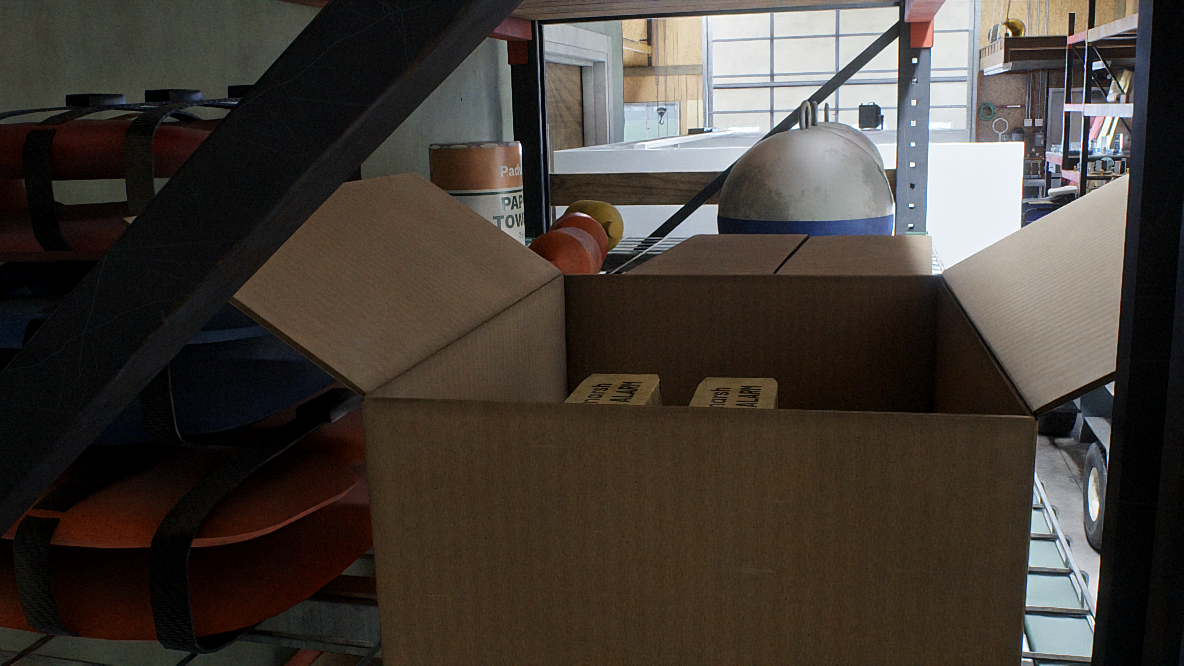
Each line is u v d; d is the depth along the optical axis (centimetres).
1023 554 38.5
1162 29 26.3
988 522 38.5
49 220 64.4
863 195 153.0
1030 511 38.1
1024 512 38.1
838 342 71.7
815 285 71.3
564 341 75.5
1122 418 28.8
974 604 39.2
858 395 72.1
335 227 57.3
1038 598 69.4
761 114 1833.3
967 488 38.4
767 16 1796.9
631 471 41.2
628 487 41.3
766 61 1812.8
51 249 65.5
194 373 76.0
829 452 39.3
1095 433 436.0
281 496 67.1
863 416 38.8
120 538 61.3
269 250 32.9
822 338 71.9
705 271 86.1
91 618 64.3
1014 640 39.2
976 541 38.7
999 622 39.2
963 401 55.1
